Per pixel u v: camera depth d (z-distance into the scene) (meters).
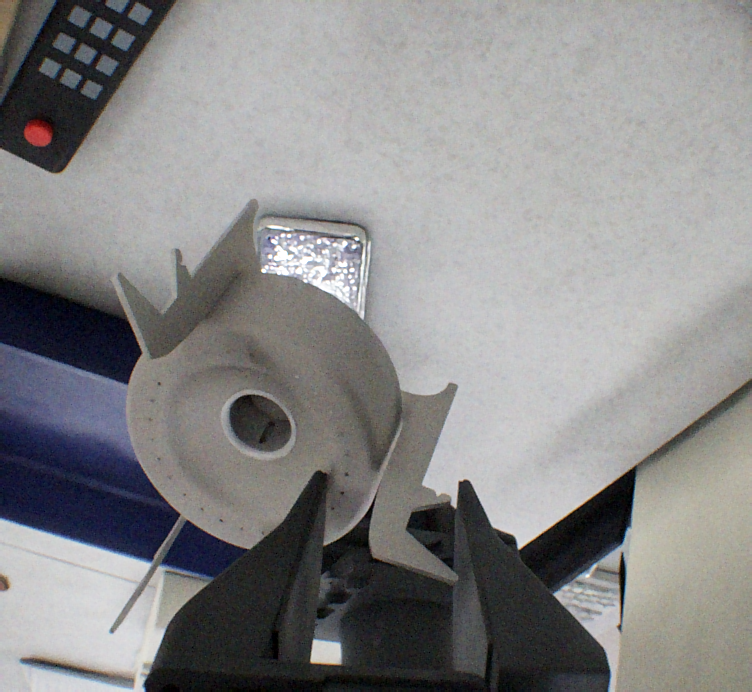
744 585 0.616
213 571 0.865
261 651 0.189
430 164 0.545
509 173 0.546
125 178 0.569
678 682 0.635
